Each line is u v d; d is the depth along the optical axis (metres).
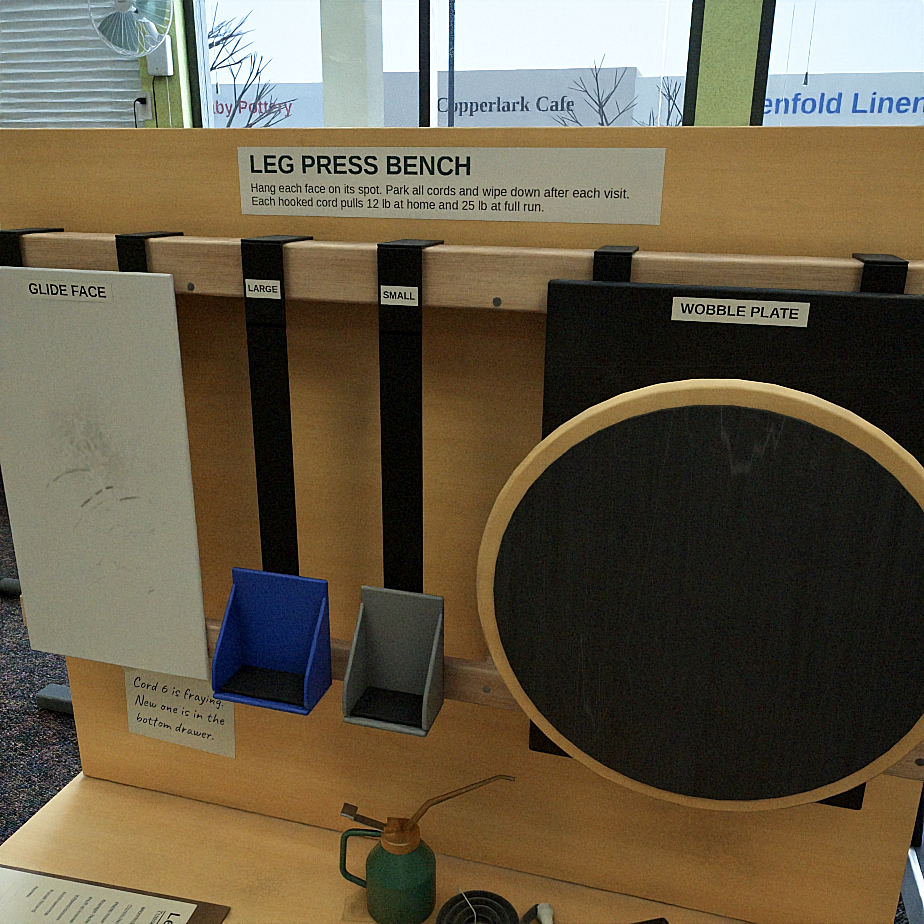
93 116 3.960
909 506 0.598
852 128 0.678
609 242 0.754
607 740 0.731
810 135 0.688
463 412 0.839
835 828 0.863
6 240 0.832
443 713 0.951
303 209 0.821
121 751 1.104
